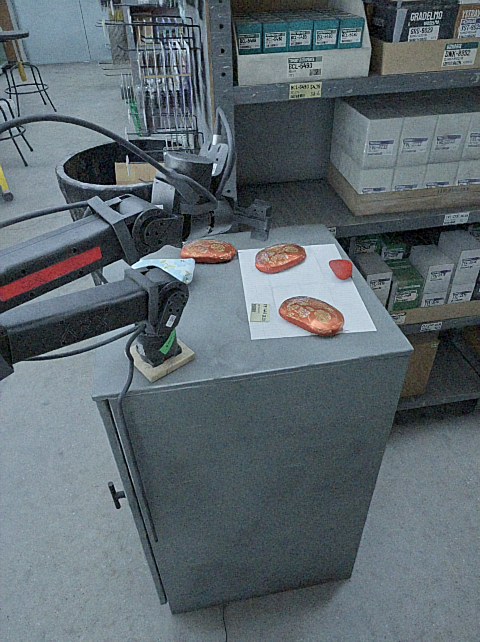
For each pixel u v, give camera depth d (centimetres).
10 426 169.6
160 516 91.3
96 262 55.6
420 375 156.3
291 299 82.7
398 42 90.7
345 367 74.5
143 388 69.5
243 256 98.5
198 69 104.8
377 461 92.8
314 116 125.2
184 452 80.5
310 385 75.6
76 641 115.8
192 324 81.0
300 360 73.2
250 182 133.3
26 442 163.8
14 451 160.9
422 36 91.5
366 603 120.6
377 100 116.2
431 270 128.9
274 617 118.7
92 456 158.4
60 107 526.9
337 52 89.3
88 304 58.4
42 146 420.1
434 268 128.6
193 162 58.9
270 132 125.7
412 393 161.4
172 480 84.8
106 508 143.4
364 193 113.2
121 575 127.8
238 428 79.1
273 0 106.0
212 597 117.7
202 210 62.6
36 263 50.4
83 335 59.0
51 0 689.5
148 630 117.2
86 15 707.6
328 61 90.0
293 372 73.1
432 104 111.2
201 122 113.9
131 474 81.6
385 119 103.1
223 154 65.6
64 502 145.4
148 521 91.6
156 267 68.8
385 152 107.6
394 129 104.7
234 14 101.3
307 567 116.7
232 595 119.0
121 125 464.7
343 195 122.9
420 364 152.9
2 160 393.9
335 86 92.8
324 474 92.4
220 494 90.2
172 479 84.6
